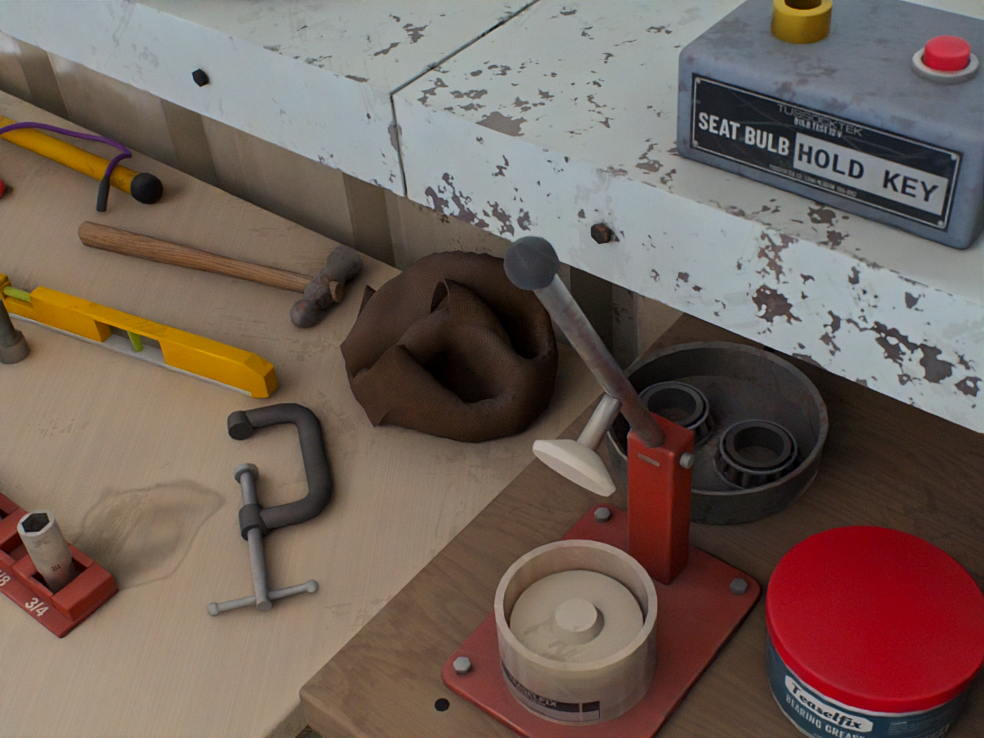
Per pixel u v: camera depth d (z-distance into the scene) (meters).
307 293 1.219
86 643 0.949
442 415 1.046
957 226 0.531
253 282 1.278
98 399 1.159
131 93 1.539
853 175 0.549
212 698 0.905
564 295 0.555
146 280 1.293
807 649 0.671
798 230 0.559
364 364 1.093
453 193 0.692
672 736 0.716
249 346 1.201
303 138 0.754
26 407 1.157
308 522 1.026
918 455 0.866
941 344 0.537
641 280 0.635
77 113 1.648
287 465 1.077
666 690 0.729
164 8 0.777
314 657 0.925
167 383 1.169
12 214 1.404
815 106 0.542
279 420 1.104
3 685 0.926
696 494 0.812
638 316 1.166
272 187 1.447
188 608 0.968
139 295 1.274
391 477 1.058
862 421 0.894
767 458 0.868
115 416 1.139
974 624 0.676
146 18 0.789
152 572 0.998
